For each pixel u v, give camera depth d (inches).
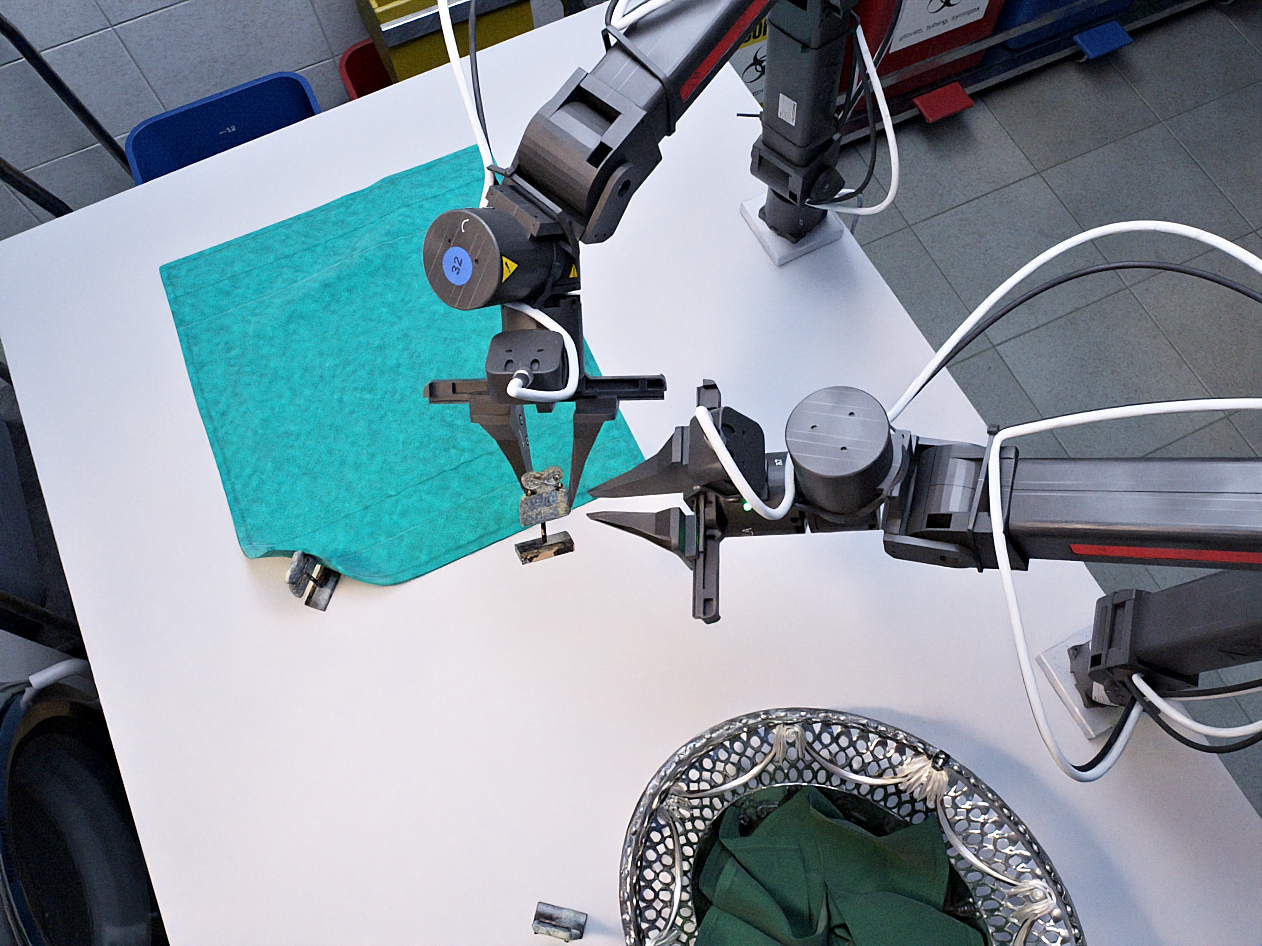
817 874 31.76
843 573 36.56
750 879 30.65
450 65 46.54
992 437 23.69
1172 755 33.75
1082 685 33.56
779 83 32.86
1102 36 75.55
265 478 38.44
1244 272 73.80
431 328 40.89
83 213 43.84
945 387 39.36
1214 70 81.32
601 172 24.27
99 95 63.43
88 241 43.25
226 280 42.08
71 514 38.30
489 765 34.27
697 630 35.89
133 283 42.33
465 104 25.66
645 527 26.86
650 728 34.60
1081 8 73.98
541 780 34.03
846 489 23.27
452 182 43.73
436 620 36.30
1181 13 83.82
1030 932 31.78
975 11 70.69
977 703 34.62
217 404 39.81
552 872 32.89
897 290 73.98
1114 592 30.37
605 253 42.24
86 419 39.87
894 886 31.63
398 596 36.68
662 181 43.61
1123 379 70.65
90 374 40.67
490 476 38.28
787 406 39.23
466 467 38.45
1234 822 32.87
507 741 34.57
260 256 42.50
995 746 34.04
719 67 25.97
